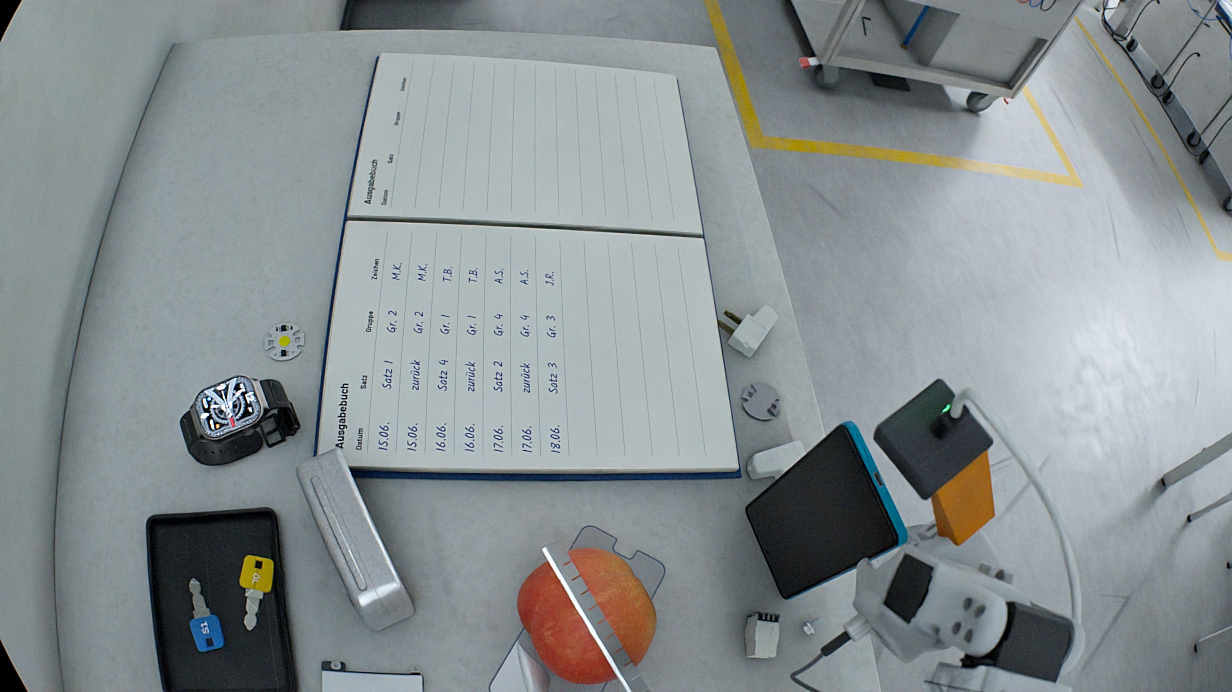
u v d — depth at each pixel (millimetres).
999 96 2331
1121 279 2188
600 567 424
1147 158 2665
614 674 409
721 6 2354
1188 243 2449
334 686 412
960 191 2167
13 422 355
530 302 571
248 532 446
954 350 1847
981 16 1955
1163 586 1642
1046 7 1916
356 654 430
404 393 513
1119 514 1722
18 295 368
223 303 523
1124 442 1846
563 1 2187
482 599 468
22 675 280
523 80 688
